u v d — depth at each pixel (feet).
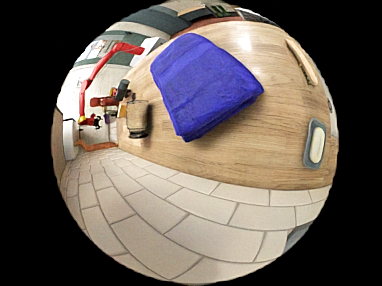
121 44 1.361
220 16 2.433
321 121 0.368
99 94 2.621
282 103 0.625
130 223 0.417
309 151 0.475
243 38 0.628
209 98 0.730
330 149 0.274
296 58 0.337
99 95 2.634
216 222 0.507
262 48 0.564
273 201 0.572
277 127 0.687
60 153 0.511
